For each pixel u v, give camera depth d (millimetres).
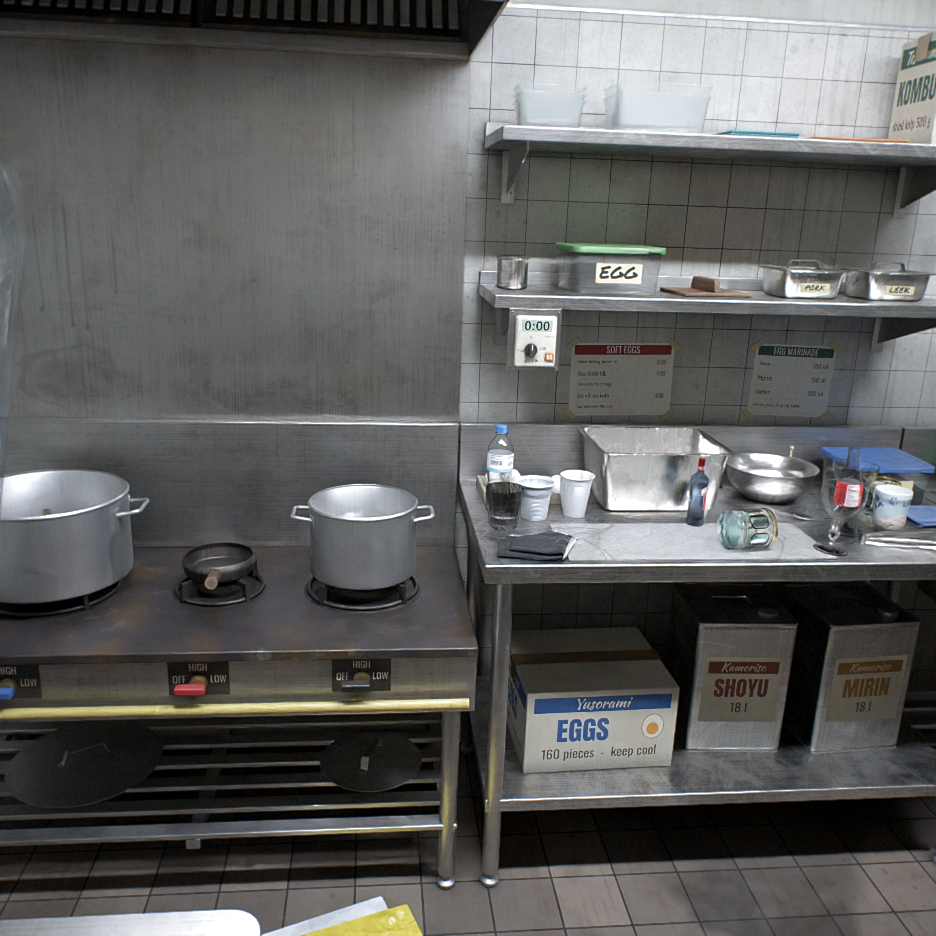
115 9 1865
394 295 2150
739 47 2066
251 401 2191
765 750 2136
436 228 2114
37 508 2066
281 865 2034
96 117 1973
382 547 1899
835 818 2260
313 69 1988
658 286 2198
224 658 1733
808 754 2133
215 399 2180
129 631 1798
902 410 2371
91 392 2146
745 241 2198
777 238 2204
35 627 1801
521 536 1845
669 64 2061
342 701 1783
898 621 2081
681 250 2189
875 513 1987
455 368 2217
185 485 2203
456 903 1940
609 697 1991
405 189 2082
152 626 1823
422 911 1915
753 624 2035
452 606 1963
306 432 2194
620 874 2042
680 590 2214
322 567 1932
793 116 2123
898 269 2163
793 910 1954
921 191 2120
